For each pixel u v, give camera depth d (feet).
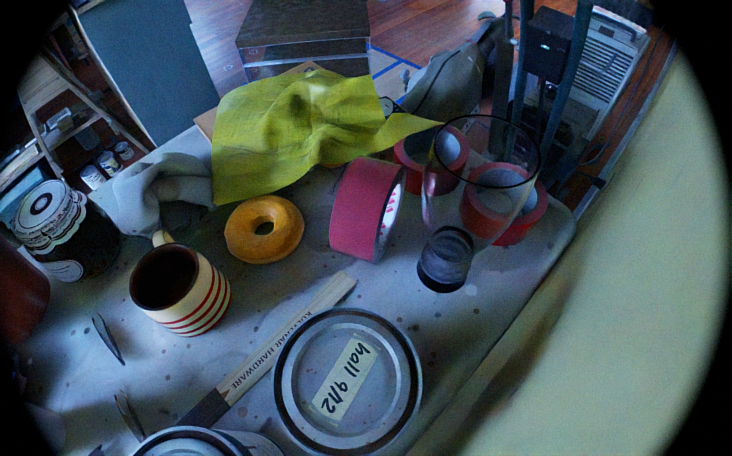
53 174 5.350
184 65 4.593
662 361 0.340
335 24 4.551
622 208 1.345
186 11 4.156
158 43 4.133
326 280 1.314
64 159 5.550
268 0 5.242
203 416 1.047
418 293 1.266
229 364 1.152
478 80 2.634
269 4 5.137
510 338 1.776
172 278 1.286
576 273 1.344
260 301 1.279
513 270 1.298
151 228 1.261
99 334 1.191
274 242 1.286
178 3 3.987
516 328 1.857
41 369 1.142
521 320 1.917
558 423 0.488
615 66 3.681
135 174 1.254
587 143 3.303
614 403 0.379
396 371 0.755
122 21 3.625
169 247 1.128
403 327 1.198
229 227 1.336
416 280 1.296
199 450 0.666
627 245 0.869
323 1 5.058
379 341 0.795
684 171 0.749
